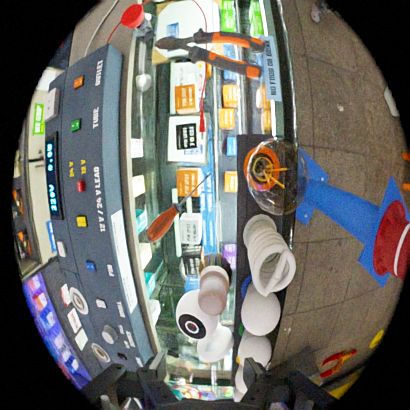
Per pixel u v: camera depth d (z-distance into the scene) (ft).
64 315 3.331
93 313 0.984
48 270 3.036
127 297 0.964
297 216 4.093
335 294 4.516
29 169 2.407
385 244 1.082
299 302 4.615
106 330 0.950
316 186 2.912
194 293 0.996
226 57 0.796
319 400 0.176
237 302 1.000
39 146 2.677
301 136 3.768
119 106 0.873
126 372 0.284
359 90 3.279
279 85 0.861
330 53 3.187
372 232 1.175
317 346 5.008
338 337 4.915
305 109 3.627
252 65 0.791
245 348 0.827
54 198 0.810
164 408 0.173
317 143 3.758
